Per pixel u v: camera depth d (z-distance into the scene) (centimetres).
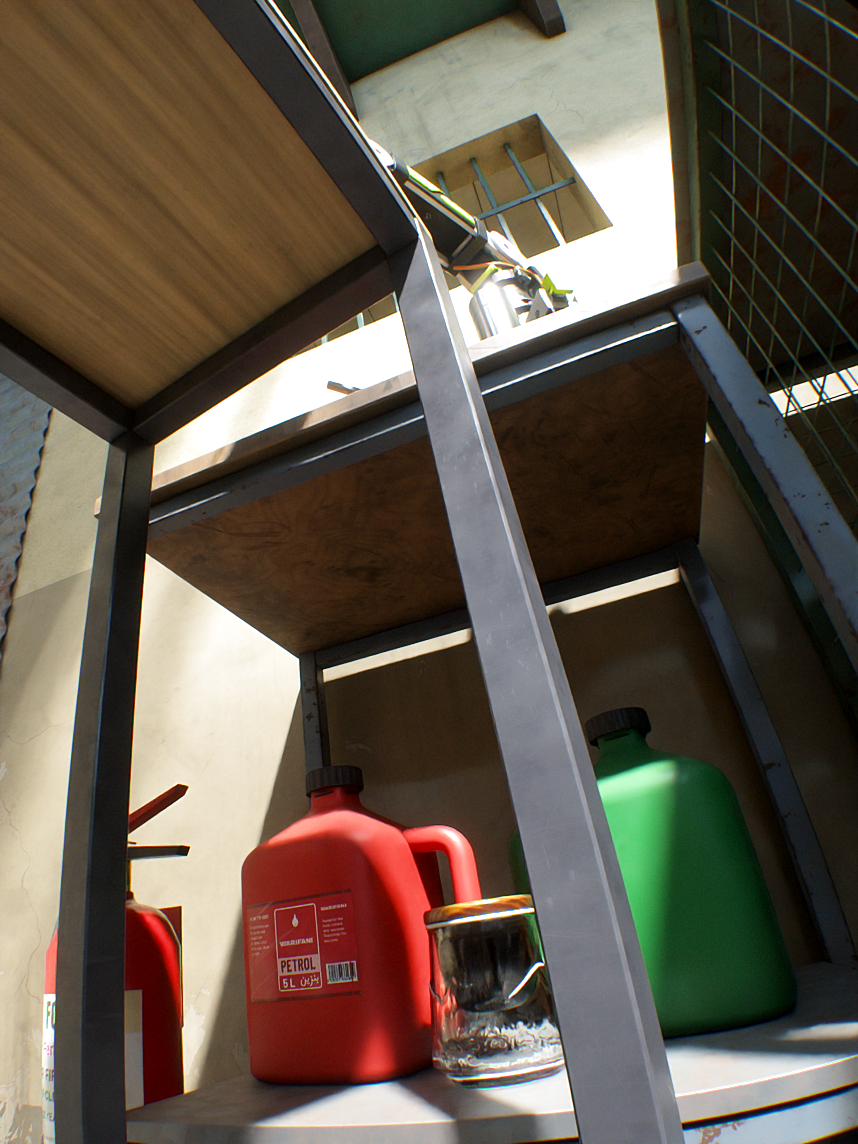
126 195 43.4
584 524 80.8
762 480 44.4
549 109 158.1
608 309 53.0
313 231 48.0
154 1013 60.4
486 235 79.0
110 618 48.8
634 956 23.3
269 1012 50.8
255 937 54.5
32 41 33.7
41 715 128.2
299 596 87.3
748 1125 27.5
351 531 75.7
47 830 114.3
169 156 41.6
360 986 48.3
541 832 25.7
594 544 85.3
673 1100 21.2
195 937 94.3
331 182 44.8
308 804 91.0
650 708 84.7
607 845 25.7
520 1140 30.9
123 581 51.4
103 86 36.9
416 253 45.8
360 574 84.4
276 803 99.4
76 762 44.0
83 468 162.2
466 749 91.8
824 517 39.7
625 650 89.4
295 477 62.1
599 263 125.2
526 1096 35.2
